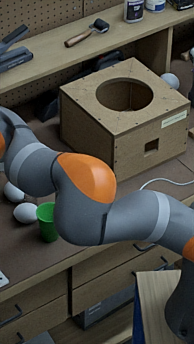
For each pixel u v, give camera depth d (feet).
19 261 9.142
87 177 7.687
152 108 9.806
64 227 7.777
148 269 10.315
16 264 9.112
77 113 9.941
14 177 8.160
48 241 9.339
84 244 7.901
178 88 11.279
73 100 9.901
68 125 10.223
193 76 10.849
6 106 10.841
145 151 10.321
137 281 9.672
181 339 9.116
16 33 9.808
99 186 7.681
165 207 8.060
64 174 7.813
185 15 10.849
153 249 10.148
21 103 10.960
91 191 7.667
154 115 9.720
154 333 9.171
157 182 10.027
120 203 8.080
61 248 9.281
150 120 9.676
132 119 9.664
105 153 9.772
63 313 9.802
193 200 9.971
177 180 10.056
